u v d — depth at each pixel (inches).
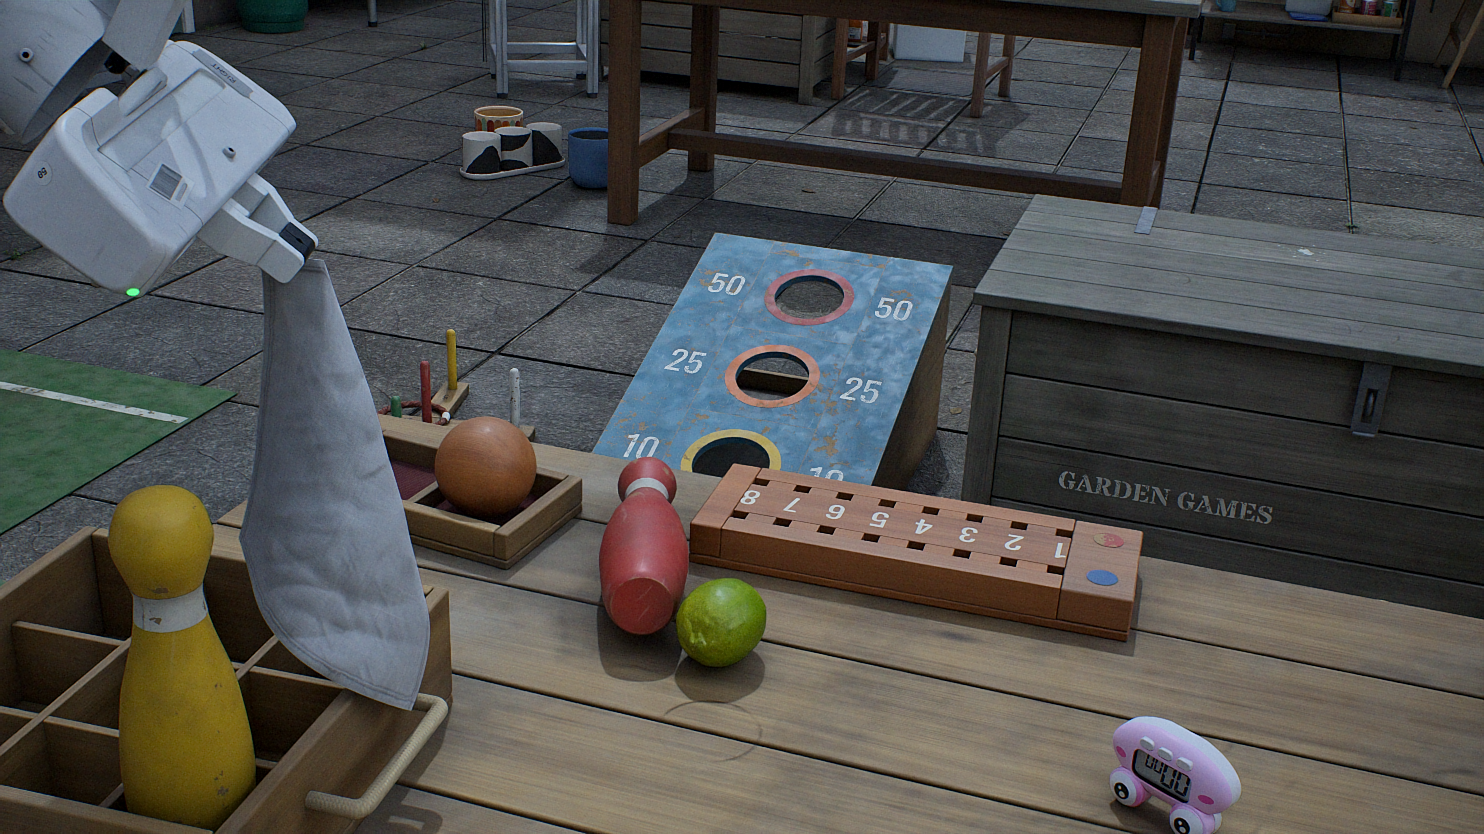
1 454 116.57
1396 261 98.75
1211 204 196.00
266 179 188.03
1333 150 225.28
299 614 32.83
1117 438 91.25
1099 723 39.88
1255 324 86.77
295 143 204.38
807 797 36.61
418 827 35.03
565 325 147.01
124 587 40.24
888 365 114.04
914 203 190.39
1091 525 47.03
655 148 182.22
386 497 32.86
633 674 41.03
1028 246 98.36
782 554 45.62
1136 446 91.06
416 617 34.38
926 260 169.88
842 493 48.41
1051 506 94.50
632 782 36.85
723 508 47.03
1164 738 35.56
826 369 114.19
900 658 42.29
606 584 41.57
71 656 37.21
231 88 32.50
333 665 32.98
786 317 118.89
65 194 26.66
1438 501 86.63
